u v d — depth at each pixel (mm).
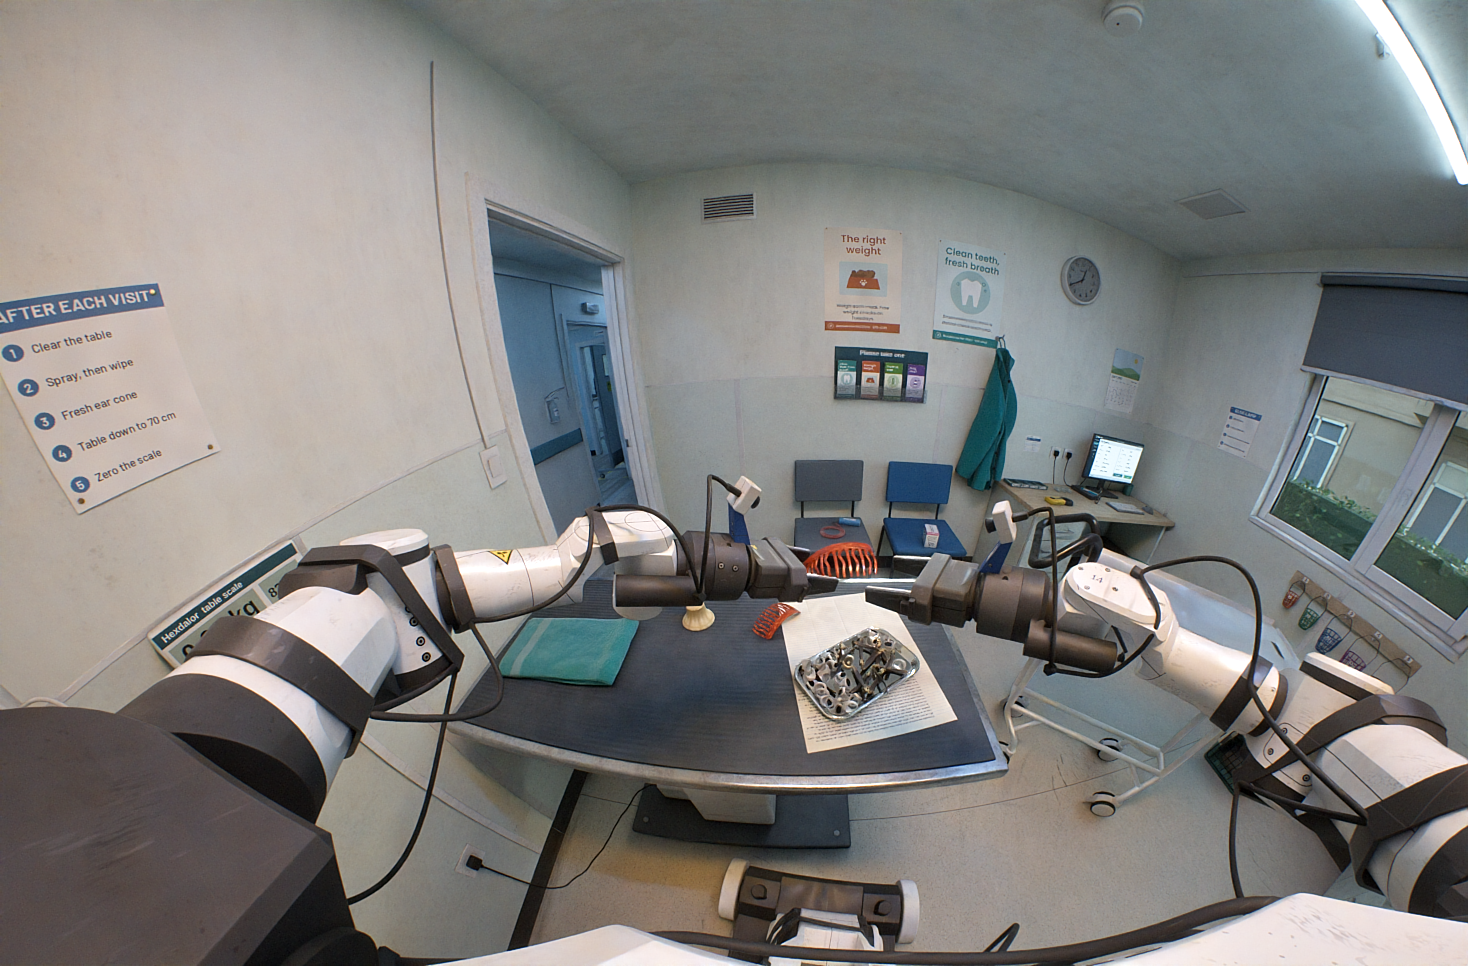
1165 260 1083
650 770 511
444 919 387
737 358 1722
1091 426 1792
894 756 531
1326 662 92
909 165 1059
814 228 1319
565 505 2844
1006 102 521
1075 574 288
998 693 1501
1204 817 725
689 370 1755
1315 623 651
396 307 386
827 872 910
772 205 1249
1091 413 1744
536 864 763
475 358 651
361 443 390
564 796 1001
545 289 2071
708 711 616
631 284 1394
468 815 570
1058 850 841
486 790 665
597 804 1070
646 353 1689
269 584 213
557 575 290
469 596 229
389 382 425
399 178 255
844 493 2071
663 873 884
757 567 422
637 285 1468
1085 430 1813
